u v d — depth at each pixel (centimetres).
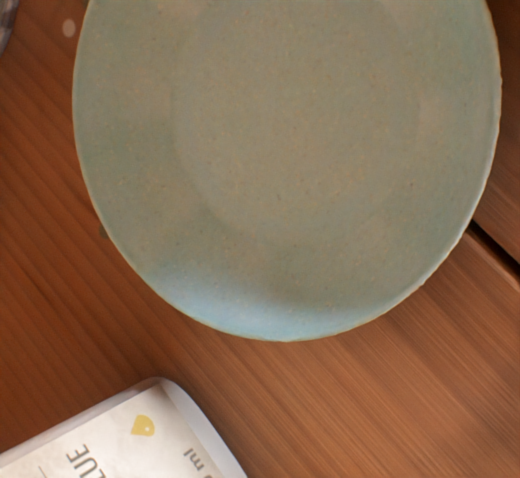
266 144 18.8
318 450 20.0
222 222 19.9
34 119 23.5
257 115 18.9
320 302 17.6
